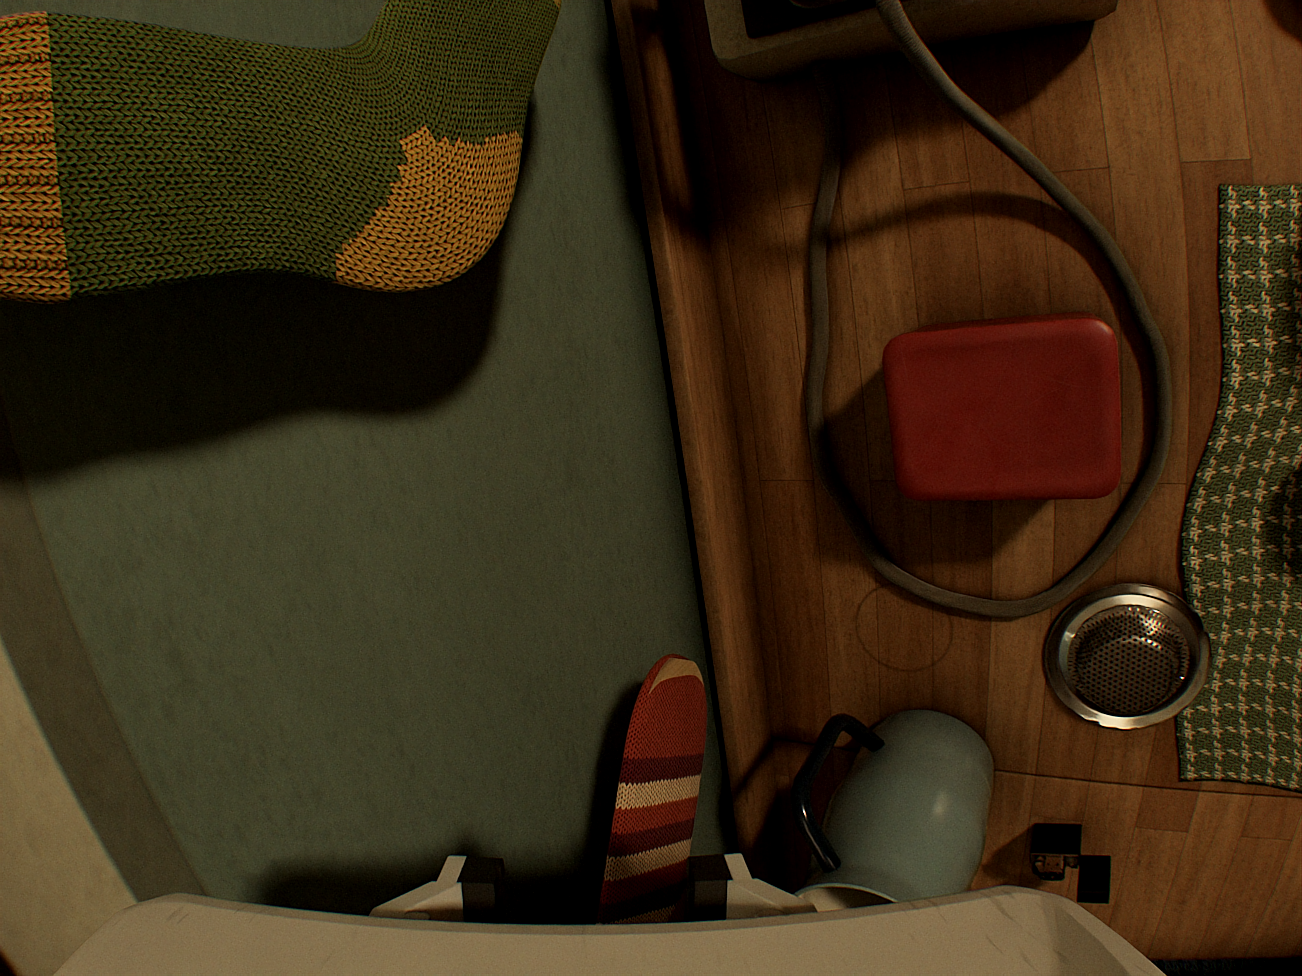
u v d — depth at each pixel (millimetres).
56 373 171
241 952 103
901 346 356
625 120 425
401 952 111
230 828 219
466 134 223
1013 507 426
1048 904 119
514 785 352
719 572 494
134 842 188
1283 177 281
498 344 339
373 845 275
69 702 174
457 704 319
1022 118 347
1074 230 354
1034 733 462
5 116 105
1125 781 434
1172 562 379
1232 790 391
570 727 392
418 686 300
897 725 490
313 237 178
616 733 431
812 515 504
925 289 412
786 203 439
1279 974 384
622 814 317
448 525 315
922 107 374
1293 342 304
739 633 525
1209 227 313
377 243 197
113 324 186
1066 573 419
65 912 164
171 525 206
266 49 157
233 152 154
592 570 408
